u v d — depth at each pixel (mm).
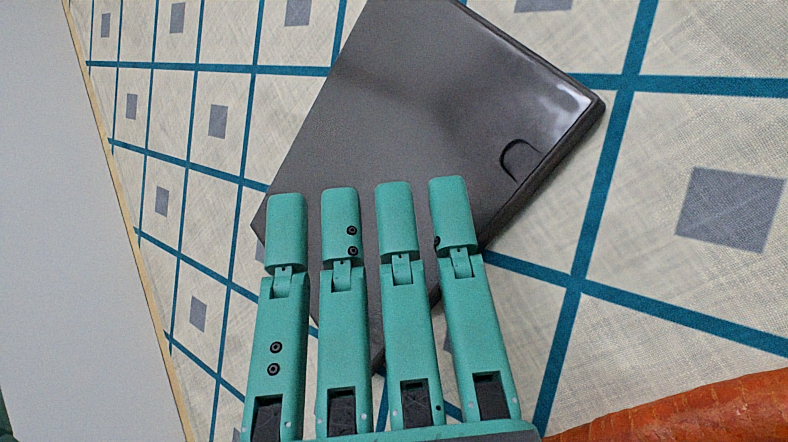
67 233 413
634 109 165
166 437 380
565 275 182
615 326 171
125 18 441
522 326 194
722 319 150
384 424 246
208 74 348
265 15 301
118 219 456
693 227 155
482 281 132
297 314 130
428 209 205
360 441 98
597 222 174
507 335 199
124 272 431
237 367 335
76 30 528
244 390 330
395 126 215
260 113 308
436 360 119
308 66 276
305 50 277
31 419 324
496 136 183
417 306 128
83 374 362
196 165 364
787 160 139
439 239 142
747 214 145
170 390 402
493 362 116
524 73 174
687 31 154
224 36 333
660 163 160
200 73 355
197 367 373
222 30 334
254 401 114
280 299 133
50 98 475
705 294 153
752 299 145
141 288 434
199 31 354
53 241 400
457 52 193
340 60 237
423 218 206
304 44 277
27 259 378
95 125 496
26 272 372
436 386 113
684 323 157
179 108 378
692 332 156
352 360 119
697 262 154
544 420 189
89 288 400
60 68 504
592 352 177
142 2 416
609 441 156
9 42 476
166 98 392
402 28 211
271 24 297
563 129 166
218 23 337
